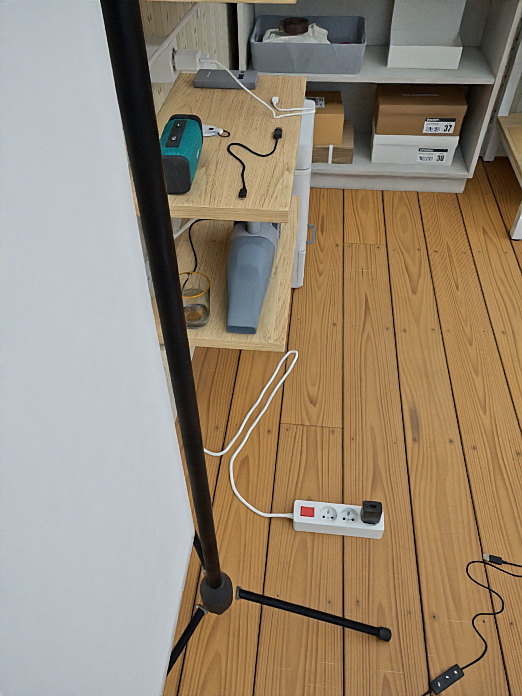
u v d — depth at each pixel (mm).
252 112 1164
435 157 2195
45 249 147
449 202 2206
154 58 868
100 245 187
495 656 1067
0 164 123
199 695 1026
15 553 147
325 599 1140
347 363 1601
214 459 1378
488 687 1032
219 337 1130
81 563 195
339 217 2143
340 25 2141
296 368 1590
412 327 1704
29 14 132
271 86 1261
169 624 350
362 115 2386
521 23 2121
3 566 141
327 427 1444
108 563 223
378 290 1831
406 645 1080
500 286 1837
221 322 1162
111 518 223
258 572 1180
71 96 156
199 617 990
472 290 1824
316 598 1141
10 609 147
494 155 2398
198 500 769
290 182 960
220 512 1277
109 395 209
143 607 283
